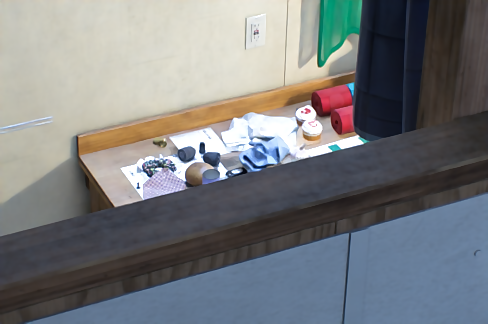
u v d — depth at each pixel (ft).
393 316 6.641
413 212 6.364
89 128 14.916
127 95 14.914
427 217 6.398
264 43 15.336
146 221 5.932
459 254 6.621
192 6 14.701
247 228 5.969
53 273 5.645
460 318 6.862
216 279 6.023
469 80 6.567
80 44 14.342
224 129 15.443
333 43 15.535
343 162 6.324
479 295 6.836
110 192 14.428
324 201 6.092
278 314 6.297
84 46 14.375
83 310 5.785
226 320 6.173
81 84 14.592
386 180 6.216
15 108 14.392
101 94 14.763
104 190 14.455
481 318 6.931
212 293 6.054
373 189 6.179
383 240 6.349
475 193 6.478
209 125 15.503
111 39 14.473
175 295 5.966
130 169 14.765
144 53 14.738
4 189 14.839
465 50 6.460
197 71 15.153
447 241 6.539
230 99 15.514
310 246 6.168
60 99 14.573
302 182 6.190
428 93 6.794
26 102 14.413
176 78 15.079
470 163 6.361
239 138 15.235
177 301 5.989
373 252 6.361
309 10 15.393
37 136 14.681
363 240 6.279
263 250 6.077
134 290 5.870
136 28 14.538
